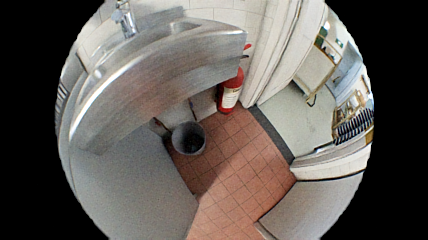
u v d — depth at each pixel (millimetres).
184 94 152
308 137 907
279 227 274
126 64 62
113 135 106
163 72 97
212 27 101
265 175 754
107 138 98
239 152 859
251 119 1009
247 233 457
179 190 479
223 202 652
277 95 1180
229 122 990
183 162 808
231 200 660
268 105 1097
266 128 966
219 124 978
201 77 144
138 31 143
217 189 710
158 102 131
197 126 736
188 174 762
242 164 810
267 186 702
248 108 1068
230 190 705
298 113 1065
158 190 304
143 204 171
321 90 1409
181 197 434
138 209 136
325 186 256
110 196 81
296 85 1330
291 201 462
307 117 1042
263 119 1012
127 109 100
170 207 280
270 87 787
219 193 693
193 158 829
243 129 959
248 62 643
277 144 886
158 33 164
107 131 92
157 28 151
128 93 84
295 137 915
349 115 474
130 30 116
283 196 628
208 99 765
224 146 884
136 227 72
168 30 172
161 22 182
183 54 94
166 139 878
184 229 213
